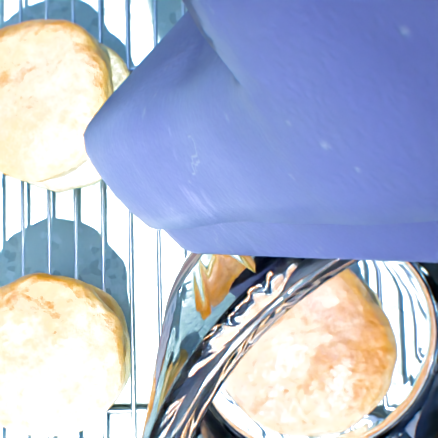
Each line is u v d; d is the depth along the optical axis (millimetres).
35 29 330
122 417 367
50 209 366
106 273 375
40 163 328
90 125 62
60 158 326
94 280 376
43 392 316
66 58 324
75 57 323
